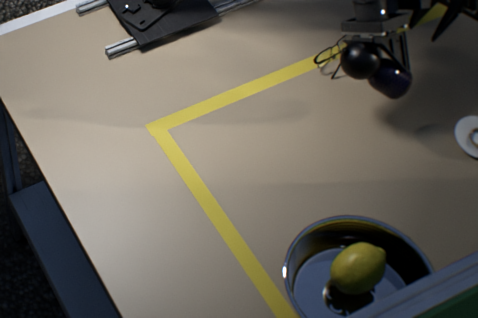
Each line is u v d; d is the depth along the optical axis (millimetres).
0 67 1859
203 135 1736
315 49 1873
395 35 1659
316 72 1833
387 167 1680
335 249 1568
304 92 1800
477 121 1721
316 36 1897
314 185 1658
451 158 1691
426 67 1836
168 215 1622
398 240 1513
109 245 1585
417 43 1878
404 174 1670
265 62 1853
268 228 1601
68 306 2046
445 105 1772
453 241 1578
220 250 1574
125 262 1563
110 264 1561
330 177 1668
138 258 1567
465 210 1618
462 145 1690
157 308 1507
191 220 1615
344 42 1707
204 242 1585
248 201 1638
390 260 1542
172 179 1672
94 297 2059
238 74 1834
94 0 1951
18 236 2391
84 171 1687
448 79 1814
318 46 1879
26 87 1823
